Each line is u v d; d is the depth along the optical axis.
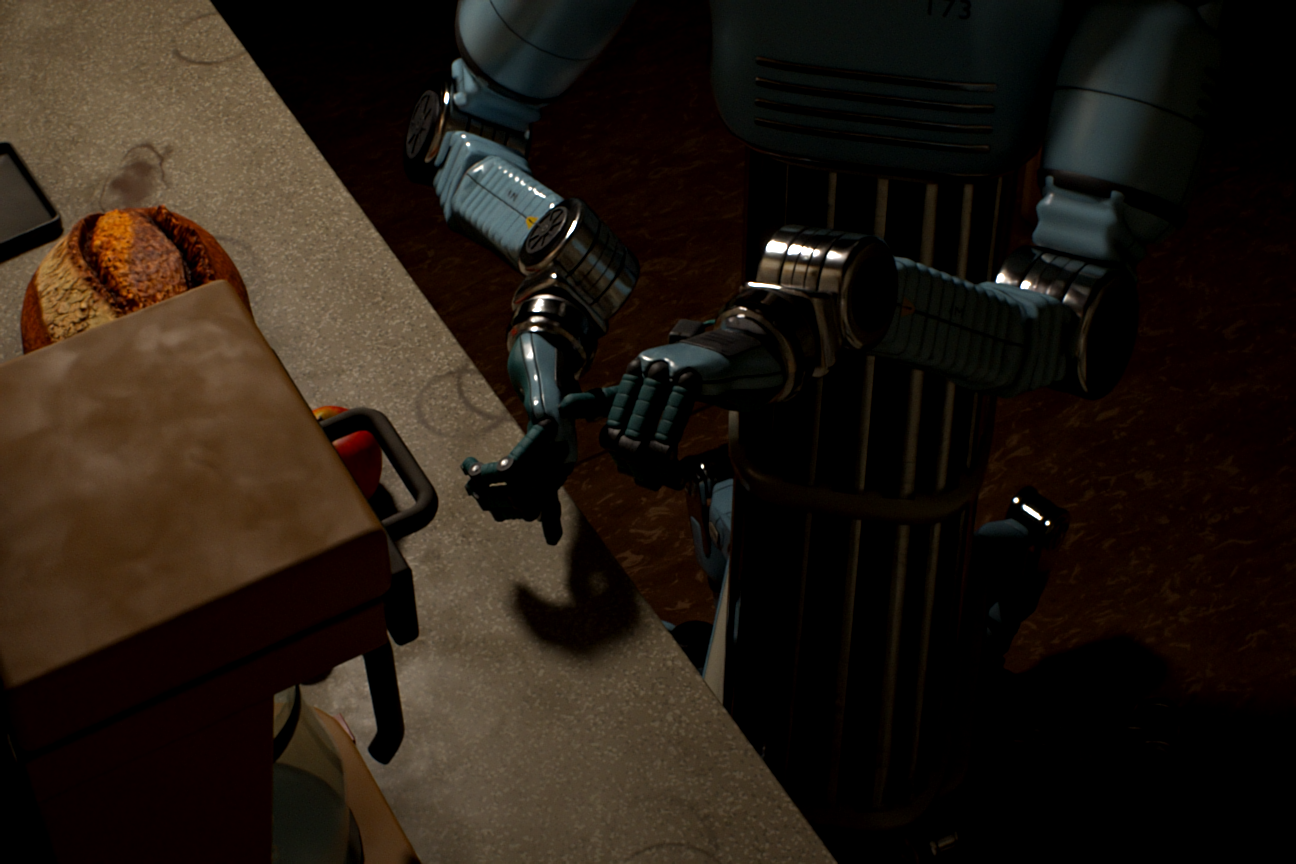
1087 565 2.653
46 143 1.767
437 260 3.114
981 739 2.174
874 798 2.009
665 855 1.241
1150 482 2.756
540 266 1.450
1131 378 2.901
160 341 1.031
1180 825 2.365
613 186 3.234
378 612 0.962
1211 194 3.196
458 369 1.550
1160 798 2.393
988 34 1.502
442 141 1.710
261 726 0.964
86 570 0.922
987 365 1.369
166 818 0.966
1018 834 2.363
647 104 3.388
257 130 1.772
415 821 1.262
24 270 1.645
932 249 1.690
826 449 1.855
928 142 1.573
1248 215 3.158
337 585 0.938
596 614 1.377
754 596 1.943
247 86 1.819
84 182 1.726
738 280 3.067
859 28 1.521
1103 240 1.470
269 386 1.006
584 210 1.456
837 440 1.820
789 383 1.190
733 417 1.920
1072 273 1.467
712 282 3.065
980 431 1.853
